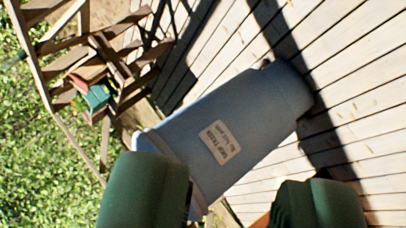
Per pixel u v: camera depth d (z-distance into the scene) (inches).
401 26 82.85
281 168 164.78
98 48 169.51
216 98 116.52
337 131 120.46
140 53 220.06
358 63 98.12
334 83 109.53
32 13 132.05
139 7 184.19
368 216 133.98
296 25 109.82
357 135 114.14
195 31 155.40
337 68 104.93
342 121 115.93
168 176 3.46
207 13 142.32
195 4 143.27
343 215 3.32
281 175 168.59
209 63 162.18
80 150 242.56
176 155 110.57
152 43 197.68
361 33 92.08
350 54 98.49
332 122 119.93
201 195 111.45
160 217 3.11
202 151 111.35
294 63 117.97
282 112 116.48
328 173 136.03
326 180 3.66
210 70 164.26
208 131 112.34
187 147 111.17
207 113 114.40
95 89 198.18
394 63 89.57
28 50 148.35
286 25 111.04
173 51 182.83
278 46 119.27
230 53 143.73
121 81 169.49
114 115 224.64
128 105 241.62
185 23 158.02
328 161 133.94
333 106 117.89
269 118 115.50
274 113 115.83
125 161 3.54
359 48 95.12
